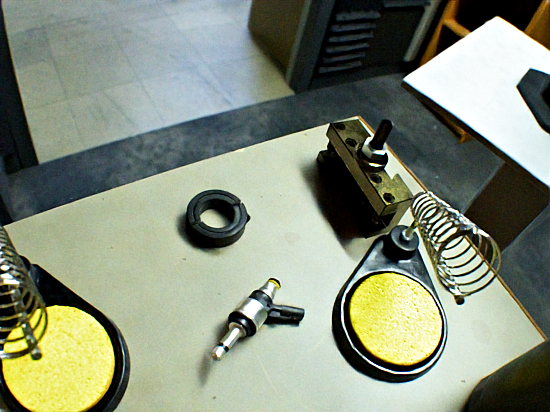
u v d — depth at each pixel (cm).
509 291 34.3
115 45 181.0
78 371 22.8
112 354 24.1
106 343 24.3
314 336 28.7
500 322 32.1
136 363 25.2
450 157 177.2
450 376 28.5
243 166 36.8
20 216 120.4
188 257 30.5
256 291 28.5
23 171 130.4
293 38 180.6
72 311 25.0
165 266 29.7
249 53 194.4
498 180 66.2
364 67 186.3
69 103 153.7
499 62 60.9
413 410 26.6
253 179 36.1
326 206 35.9
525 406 20.5
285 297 30.1
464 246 36.3
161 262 29.8
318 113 176.2
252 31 206.2
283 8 179.0
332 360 27.9
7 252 21.5
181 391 24.7
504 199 67.2
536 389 20.0
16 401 21.4
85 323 24.7
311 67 173.5
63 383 22.2
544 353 20.8
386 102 191.3
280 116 170.3
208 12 212.0
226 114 165.0
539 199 62.5
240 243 32.1
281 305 28.6
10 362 22.0
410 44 194.3
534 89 56.5
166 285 28.9
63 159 136.8
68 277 27.5
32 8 191.0
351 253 33.5
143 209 32.2
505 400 22.3
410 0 168.3
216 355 24.7
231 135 158.5
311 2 152.7
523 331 32.0
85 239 29.6
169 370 25.4
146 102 161.5
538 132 50.9
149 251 30.1
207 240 31.1
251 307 26.9
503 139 47.7
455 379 28.5
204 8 214.0
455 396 27.6
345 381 27.1
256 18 199.3
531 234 159.7
